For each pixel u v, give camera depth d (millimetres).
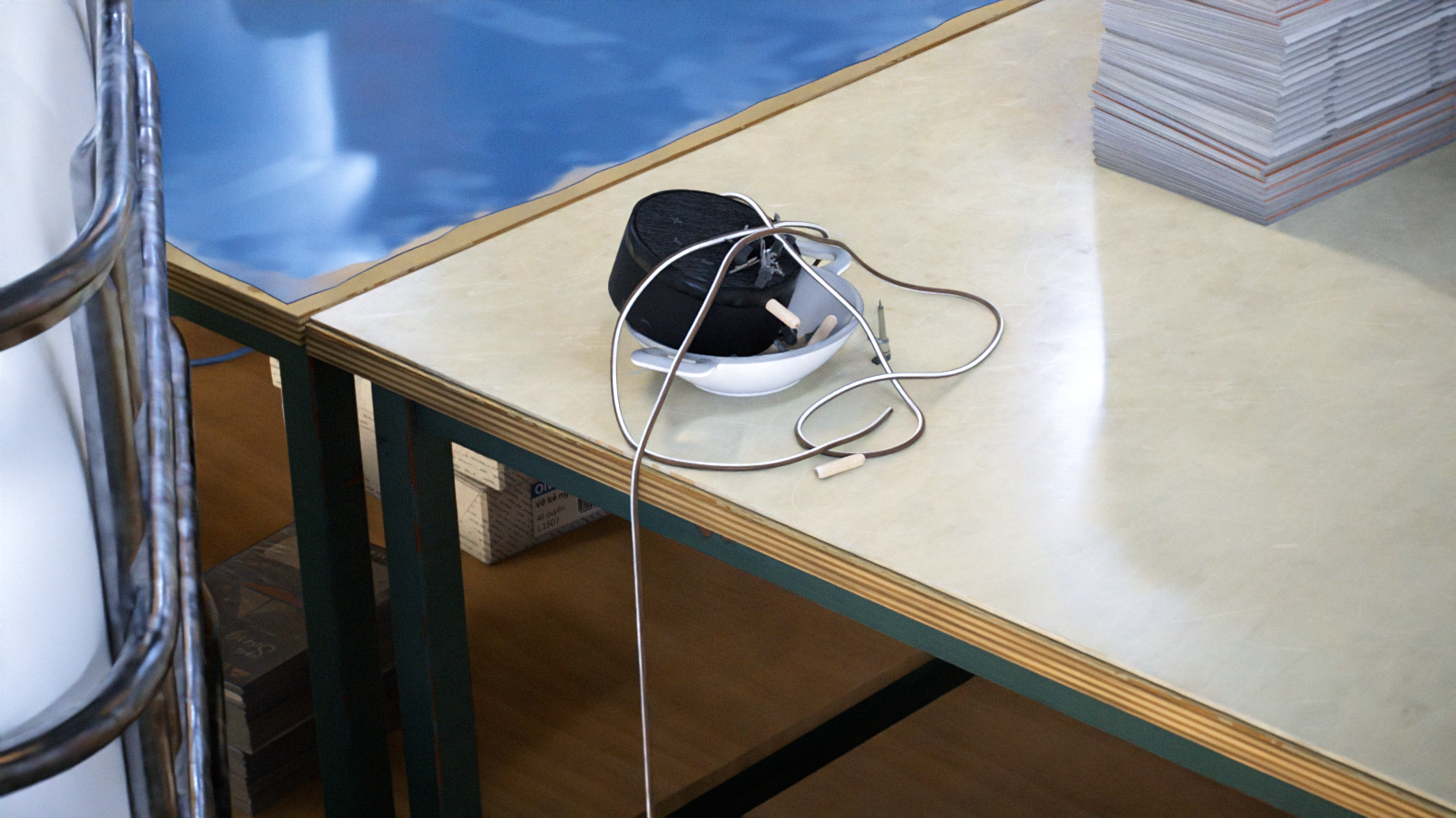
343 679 2782
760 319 2446
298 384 2697
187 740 2113
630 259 2449
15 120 2035
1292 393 2430
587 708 3226
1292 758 2049
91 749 1739
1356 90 2694
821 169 2810
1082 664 2147
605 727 3196
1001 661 2254
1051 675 2169
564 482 2516
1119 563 2235
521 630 3355
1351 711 2069
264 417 3775
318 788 3128
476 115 2943
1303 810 2110
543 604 3396
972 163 2807
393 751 3176
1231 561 2230
